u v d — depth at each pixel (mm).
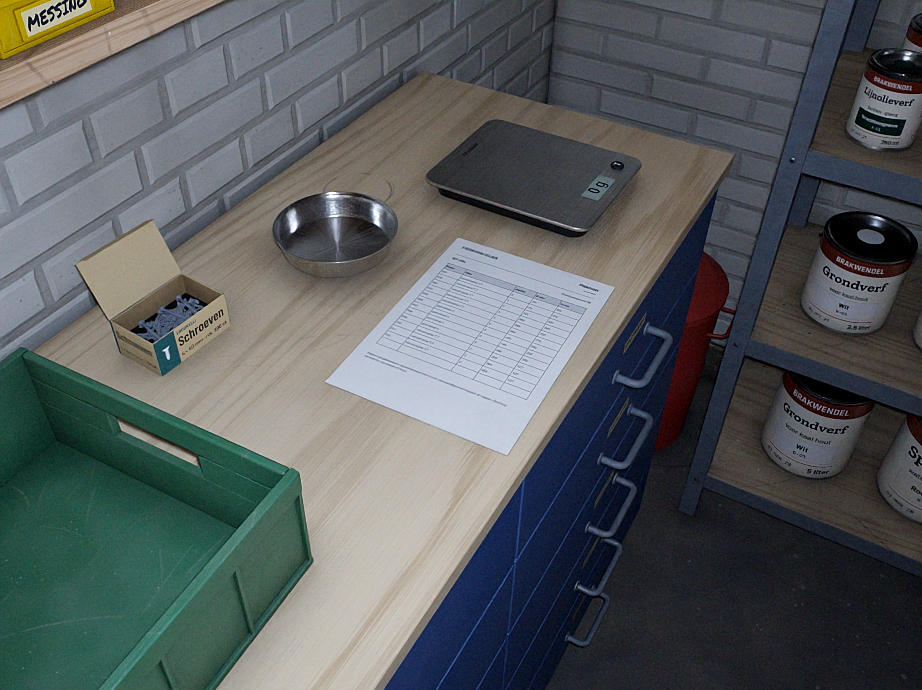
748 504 1836
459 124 1344
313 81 1252
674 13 1782
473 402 906
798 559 1863
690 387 1974
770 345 1583
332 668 691
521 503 934
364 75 1355
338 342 973
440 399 909
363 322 999
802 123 1321
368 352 960
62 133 911
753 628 1742
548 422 888
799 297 1684
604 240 1123
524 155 1219
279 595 729
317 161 1258
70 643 695
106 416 767
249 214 1156
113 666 681
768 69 1753
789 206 1408
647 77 1890
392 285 1049
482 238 1123
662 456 2069
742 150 1878
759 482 1836
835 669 1680
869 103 1313
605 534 1328
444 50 1543
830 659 1695
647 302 1150
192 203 1120
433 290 1042
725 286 1874
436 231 1133
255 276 1059
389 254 1095
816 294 1603
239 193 1190
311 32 1205
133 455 788
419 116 1361
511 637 1129
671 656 1695
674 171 1250
